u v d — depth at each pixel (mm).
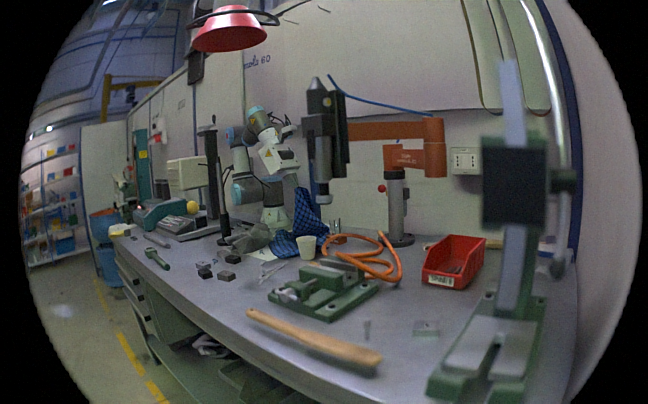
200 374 1288
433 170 698
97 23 5495
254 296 685
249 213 1692
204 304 641
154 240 1143
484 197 293
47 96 4654
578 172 678
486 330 373
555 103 294
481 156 288
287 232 1126
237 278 793
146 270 889
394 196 963
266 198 1310
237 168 1257
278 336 518
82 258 3631
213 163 1368
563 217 269
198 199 2065
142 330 1502
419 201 1067
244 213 1678
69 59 5084
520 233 297
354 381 387
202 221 1259
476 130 890
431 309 566
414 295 635
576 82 542
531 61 691
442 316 534
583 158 640
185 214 1411
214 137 1359
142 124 2757
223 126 1725
